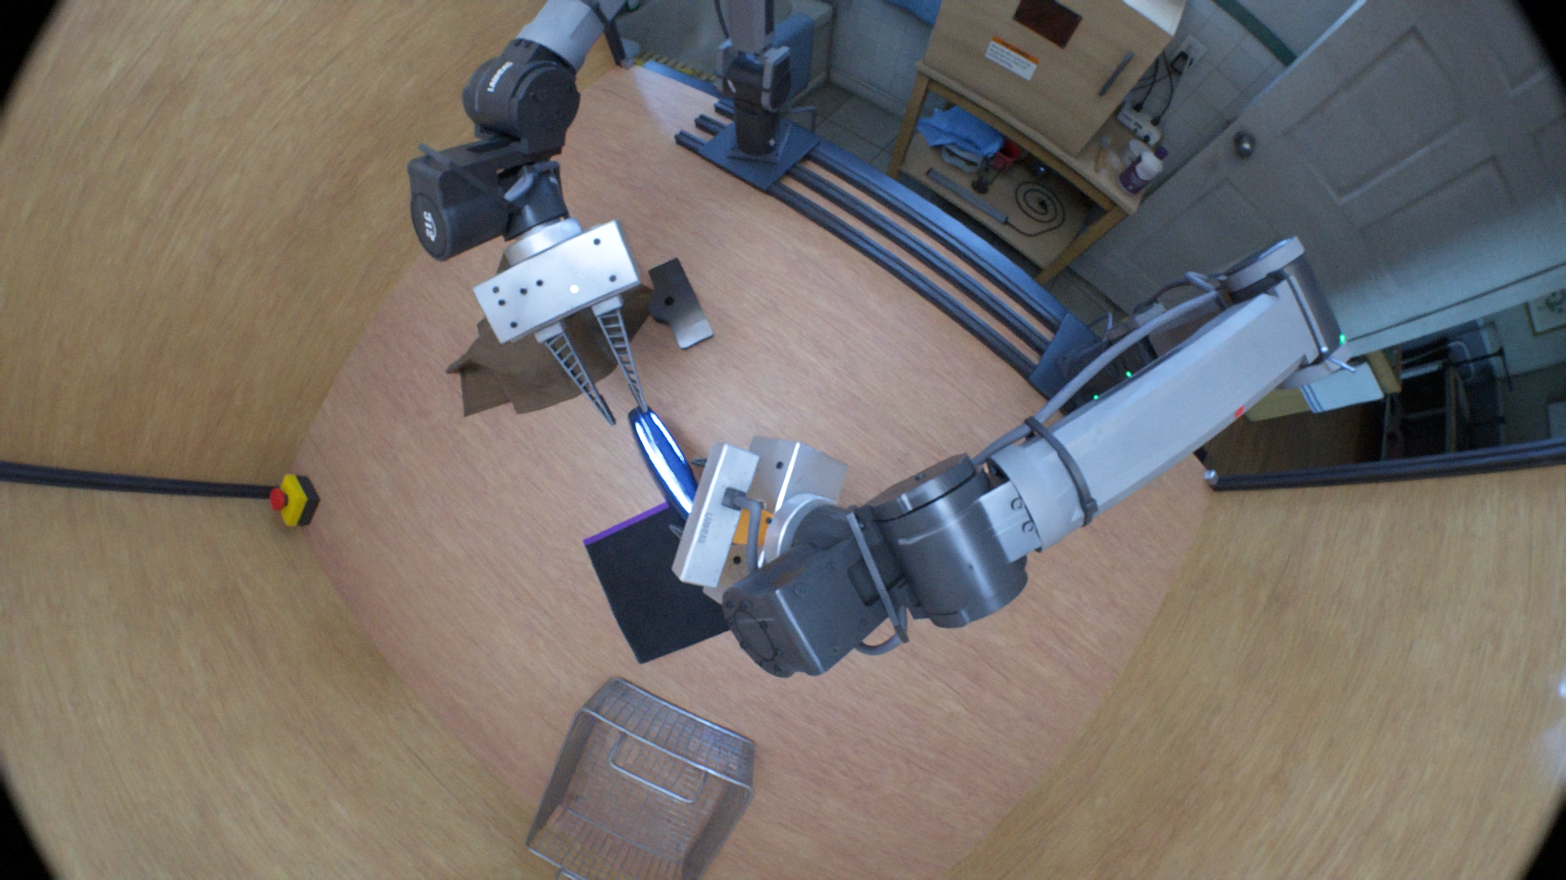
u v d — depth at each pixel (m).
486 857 0.356
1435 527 0.157
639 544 0.536
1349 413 1.525
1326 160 0.482
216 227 0.241
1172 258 1.154
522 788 0.494
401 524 0.542
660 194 0.607
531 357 0.525
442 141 0.488
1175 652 0.453
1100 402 0.184
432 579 0.533
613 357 0.573
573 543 0.544
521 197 0.266
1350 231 0.545
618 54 0.614
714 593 0.315
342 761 0.312
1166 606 0.523
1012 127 0.955
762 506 0.309
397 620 0.523
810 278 0.590
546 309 0.316
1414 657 0.130
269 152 0.256
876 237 0.599
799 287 0.588
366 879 0.209
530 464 0.556
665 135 0.622
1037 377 0.549
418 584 0.531
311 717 0.320
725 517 0.267
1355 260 0.583
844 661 0.529
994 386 0.574
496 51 0.443
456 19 0.350
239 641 0.291
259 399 0.428
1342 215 0.539
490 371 0.564
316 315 0.469
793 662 0.198
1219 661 0.375
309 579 0.485
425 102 0.414
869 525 0.224
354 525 0.539
